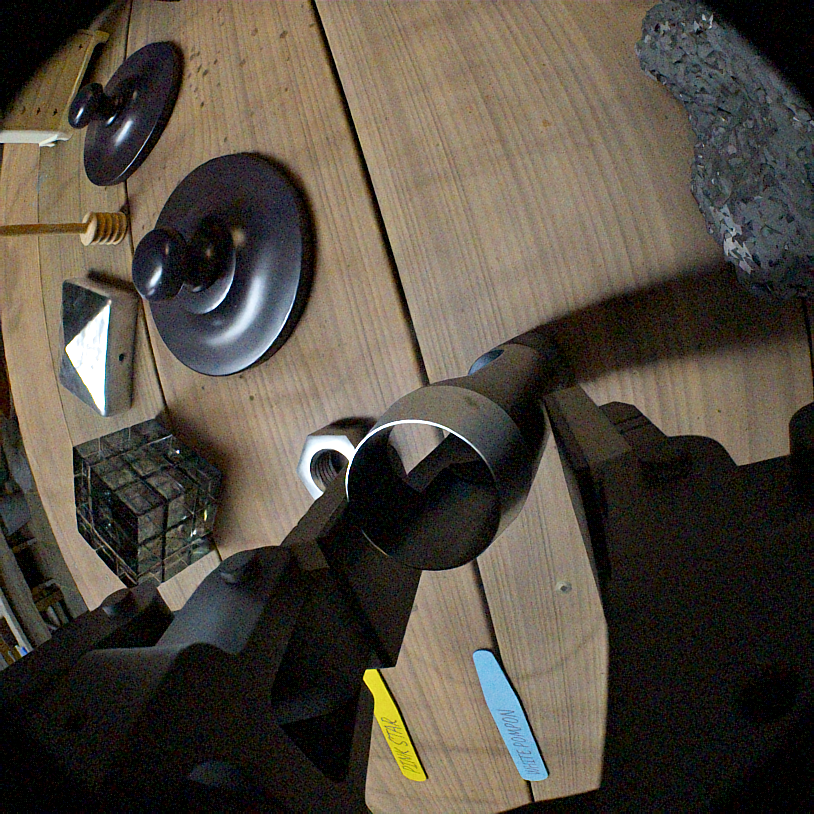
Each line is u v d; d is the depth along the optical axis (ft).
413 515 0.237
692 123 0.317
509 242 0.492
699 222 0.402
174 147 0.638
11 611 2.679
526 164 0.461
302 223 0.556
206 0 0.544
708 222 0.355
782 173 0.200
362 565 0.193
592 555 0.166
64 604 8.333
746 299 0.400
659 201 0.415
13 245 0.983
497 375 0.251
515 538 0.571
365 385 0.601
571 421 0.197
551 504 0.544
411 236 0.532
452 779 0.749
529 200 0.471
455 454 0.317
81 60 0.633
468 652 0.642
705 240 0.405
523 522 0.563
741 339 0.413
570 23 0.381
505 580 0.590
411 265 0.541
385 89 0.493
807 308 0.369
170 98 0.602
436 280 0.534
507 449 0.190
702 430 0.454
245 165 0.563
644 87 0.378
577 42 0.388
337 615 0.168
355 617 0.181
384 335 0.575
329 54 0.513
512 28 0.411
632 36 0.357
